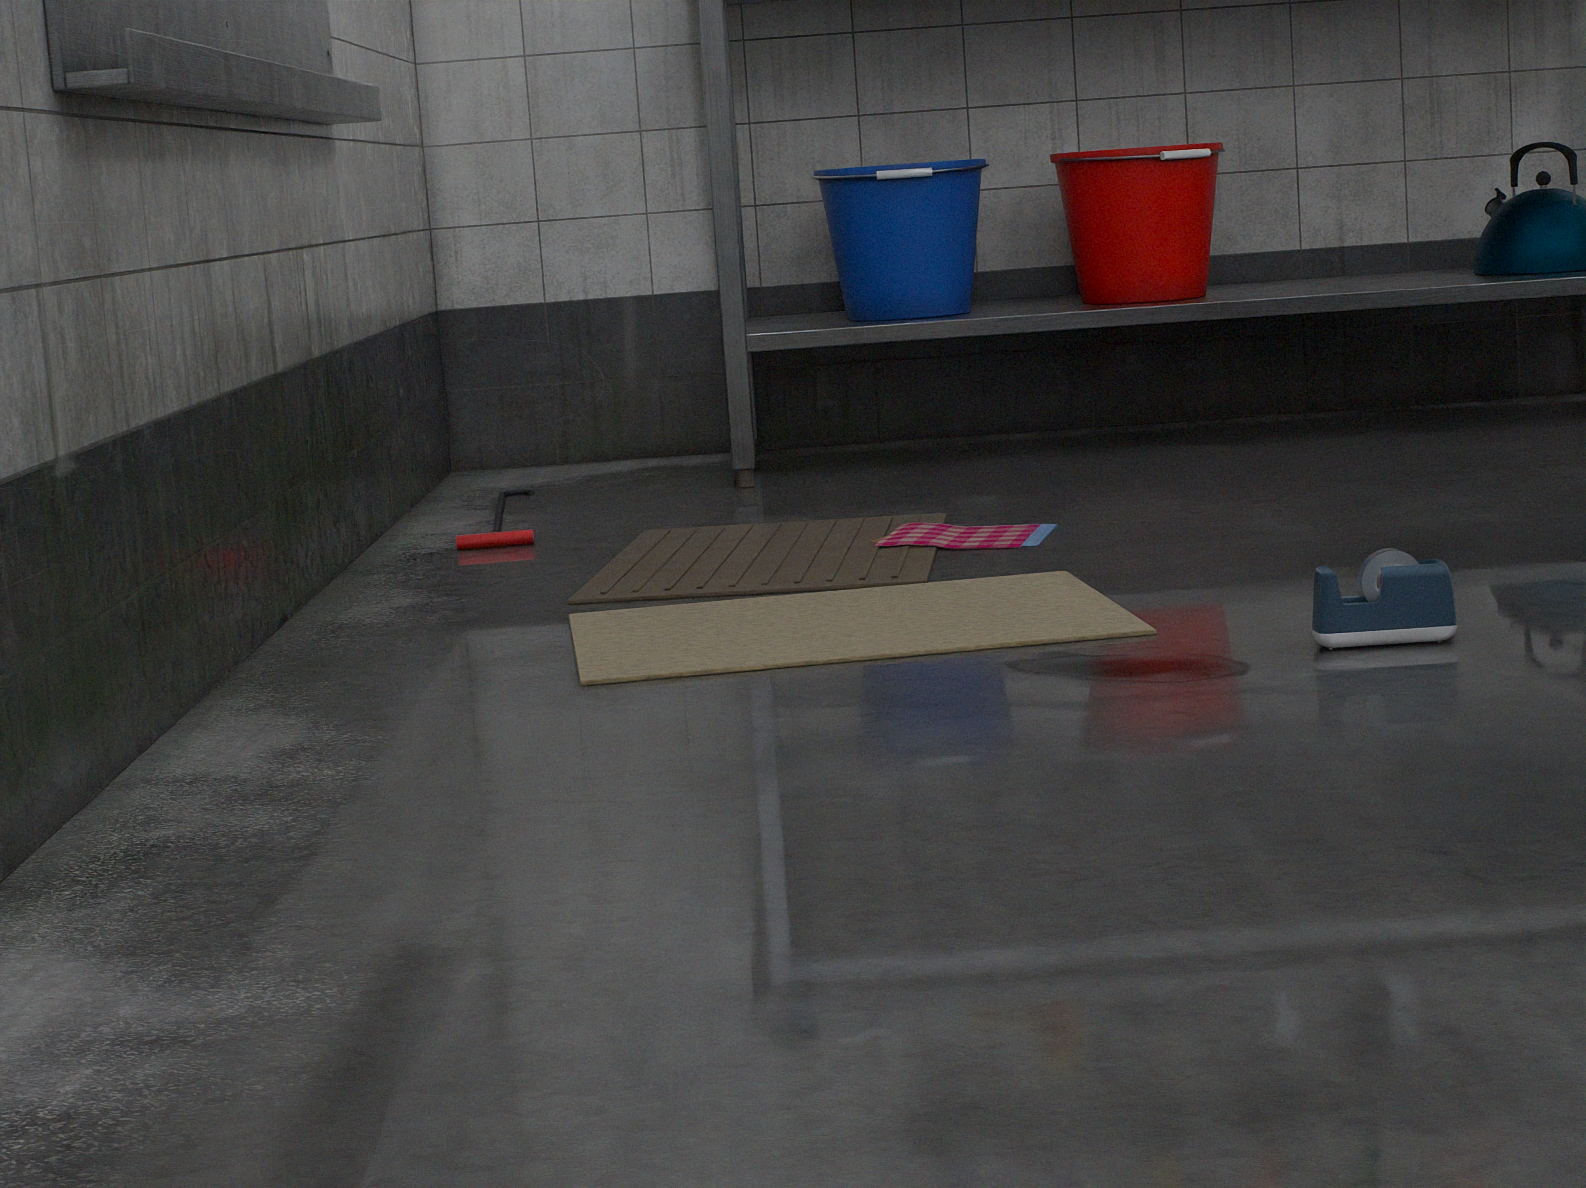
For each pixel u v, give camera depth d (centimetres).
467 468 489.8
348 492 374.9
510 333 486.1
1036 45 479.0
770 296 485.5
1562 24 479.3
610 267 484.4
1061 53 479.2
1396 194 483.8
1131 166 429.8
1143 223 432.3
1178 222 433.3
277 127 339.9
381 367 413.6
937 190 431.2
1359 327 487.5
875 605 301.0
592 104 479.8
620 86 479.4
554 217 482.9
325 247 370.0
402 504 425.7
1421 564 257.3
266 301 324.9
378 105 379.7
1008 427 489.7
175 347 274.5
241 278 310.7
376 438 403.7
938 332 428.0
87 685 231.7
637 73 479.0
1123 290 436.5
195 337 284.2
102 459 242.1
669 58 478.7
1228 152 482.3
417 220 467.0
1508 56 480.1
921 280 434.5
